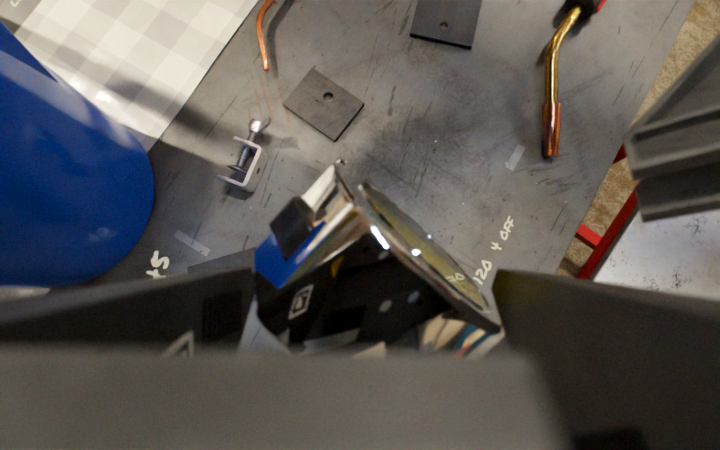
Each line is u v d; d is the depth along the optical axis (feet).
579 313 0.253
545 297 0.301
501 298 0.400
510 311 0.375
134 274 1.429
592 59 1.570
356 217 0.329
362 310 0.334
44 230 1.007
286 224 0.392
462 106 1.536
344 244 0.331
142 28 1.573
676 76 4.616
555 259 1.443
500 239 1.454
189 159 1.498
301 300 0.343
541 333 0.308
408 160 1.501
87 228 1.152
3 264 0.977
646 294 0.219
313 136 1.514
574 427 0.258
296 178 1.488
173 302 0.249
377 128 1.521
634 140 0.322
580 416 0.250
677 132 0.308
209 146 1.507
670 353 0.176
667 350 0.178
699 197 0.325
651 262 1.505
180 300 0.259
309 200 0.411
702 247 1.515
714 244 1.517
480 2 1.581
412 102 1.538
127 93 1.533
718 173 0.327
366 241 0.326
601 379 0.228
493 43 1.579
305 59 1.565
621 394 0.210
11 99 0.842
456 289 0.362
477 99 1.541
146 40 1.566
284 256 0.376
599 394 0.230
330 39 1.579
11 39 0.886
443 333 0.344
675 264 1.504
